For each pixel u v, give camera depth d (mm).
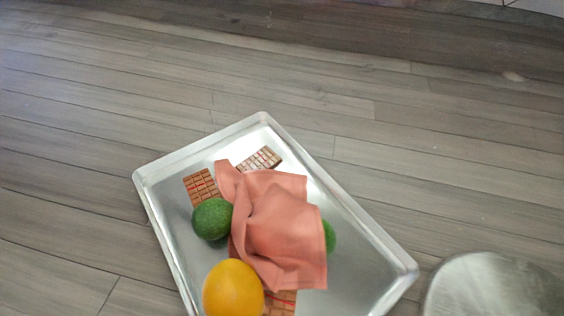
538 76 750
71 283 375
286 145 549
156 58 748
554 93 701
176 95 647
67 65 709
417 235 436
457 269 383
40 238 414
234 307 286
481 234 441
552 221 461
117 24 865
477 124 613
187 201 457
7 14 893
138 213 444
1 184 473
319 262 357
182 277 380
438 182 505
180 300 365
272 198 380
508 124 616
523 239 438
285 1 1036
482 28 931
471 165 535
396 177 509
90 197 461
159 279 381
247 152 534
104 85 661
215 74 710
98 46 776
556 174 527
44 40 787
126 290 371
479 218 460
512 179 516
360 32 889
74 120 580
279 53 791
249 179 473
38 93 633
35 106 604
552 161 549
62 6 935
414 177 511
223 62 749
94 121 580
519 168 534
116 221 435
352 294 374
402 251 386
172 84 674
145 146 539
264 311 344
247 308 293
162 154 527
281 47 813
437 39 870
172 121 588
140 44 792
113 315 352
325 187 485
